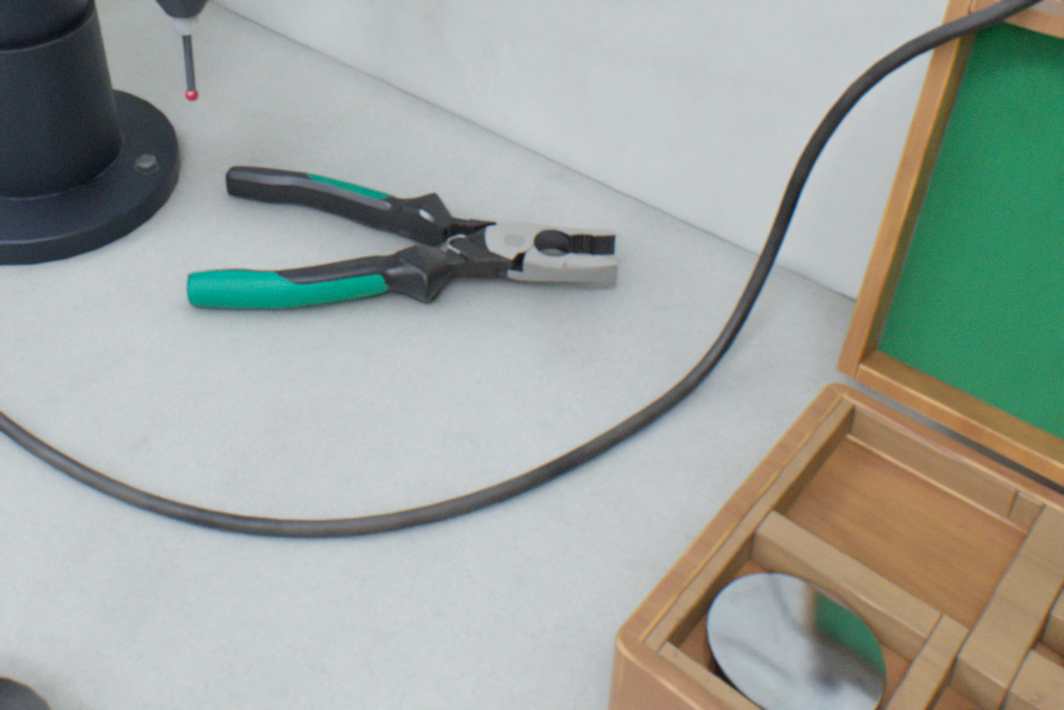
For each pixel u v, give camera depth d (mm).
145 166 629
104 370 527
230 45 780
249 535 448
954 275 433
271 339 539
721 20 548
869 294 439
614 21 593
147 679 400
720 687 349
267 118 701
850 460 435
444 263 554
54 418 504
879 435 435
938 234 435
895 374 441
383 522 444
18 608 426
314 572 433
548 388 504
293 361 526
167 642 412
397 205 592
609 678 392
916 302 443
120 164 636
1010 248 419
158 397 512
